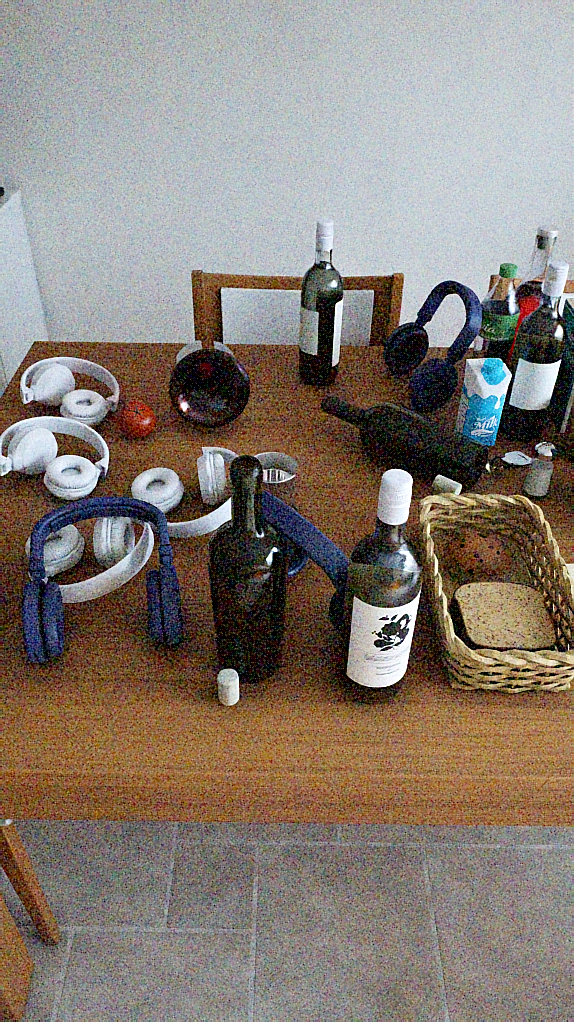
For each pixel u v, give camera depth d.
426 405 1.321
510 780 0.772
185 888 1.420
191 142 2.149
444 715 0.829
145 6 1.947
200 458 1.086
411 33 1.980
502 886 1.431
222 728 0.812
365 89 2.062
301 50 2.006
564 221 2.280
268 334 1.610
